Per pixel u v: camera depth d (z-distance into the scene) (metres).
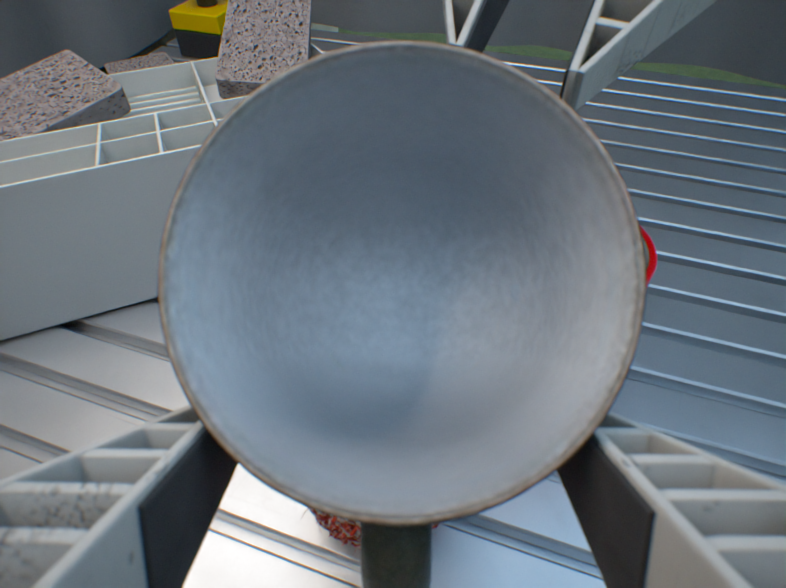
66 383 0.323
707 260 0.386
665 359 0.322
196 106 0.353
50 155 0.305
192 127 0.327
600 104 0.564
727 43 0.606
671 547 0.071
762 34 0.582
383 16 0.703
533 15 0.655
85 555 0.063
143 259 0.335
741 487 0.085
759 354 0.328
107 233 0.313
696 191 0.448
